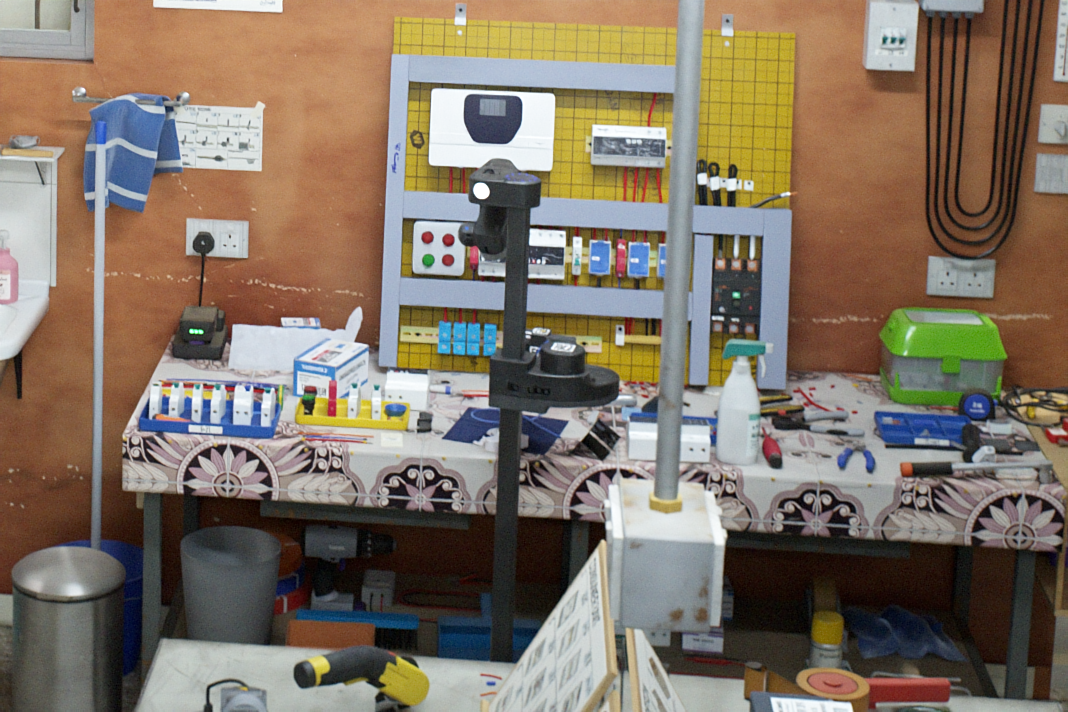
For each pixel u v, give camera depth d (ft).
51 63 18.160
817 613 16.161
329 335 17.684
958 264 17.533
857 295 17.691
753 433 15.712
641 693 9.924
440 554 18.405
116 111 17.825
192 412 16.279
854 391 17.344
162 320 18.378
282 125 18.018
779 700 11.333
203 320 17.652
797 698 11.364
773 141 17.390
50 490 18.711
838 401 17.112
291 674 12.061
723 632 17.387
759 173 17.393
